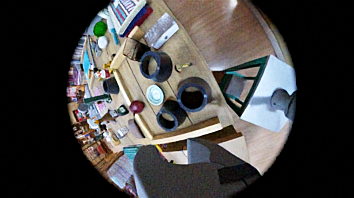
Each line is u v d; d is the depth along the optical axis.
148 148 0.076
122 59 0.341
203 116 0.293
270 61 0.213
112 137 0.611
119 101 0.453
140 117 0.392
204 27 0.850
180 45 0.255
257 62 0.287
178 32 0.245
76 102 3.105
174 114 0.260
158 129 0.389
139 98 0.378
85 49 0.552
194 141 0.090
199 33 0.890
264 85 0.242
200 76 0.261
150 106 0.367
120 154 2.570
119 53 0.294
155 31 0.221
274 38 0.544
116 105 0.515
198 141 0.088
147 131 0.392
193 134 0.269
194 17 0.846
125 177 1.633
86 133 2.403
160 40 0.235
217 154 0.053
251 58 0.767
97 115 1.266
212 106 0.273
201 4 0.764
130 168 1.947
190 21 0.877
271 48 0.640
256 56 0.739
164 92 0.321
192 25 0.886
